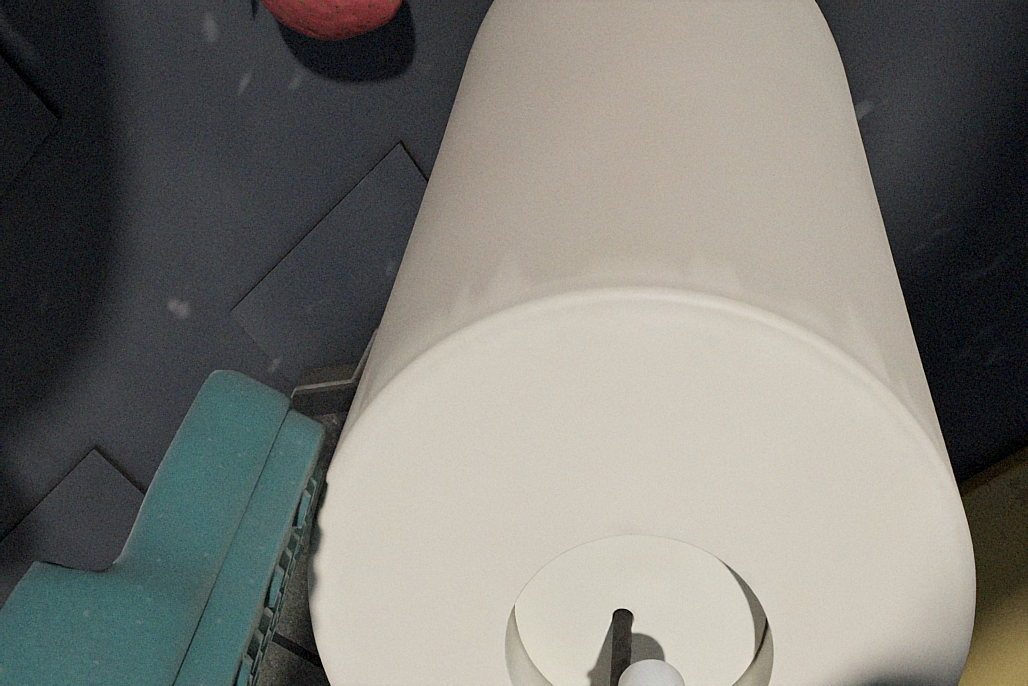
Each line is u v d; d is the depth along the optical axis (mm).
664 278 78
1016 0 154
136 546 67
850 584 95
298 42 161
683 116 99
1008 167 170
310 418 85
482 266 86
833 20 156
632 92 102
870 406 83
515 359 81
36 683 56
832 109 123
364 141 170
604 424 85
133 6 158
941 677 103
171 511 70
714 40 114
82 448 213
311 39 160
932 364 194
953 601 96
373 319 190
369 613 100
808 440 85
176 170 174
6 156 173
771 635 103
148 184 176
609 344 80
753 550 93
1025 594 223
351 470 89
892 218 176
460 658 104
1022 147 167
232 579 69
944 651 101
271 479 76
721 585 105
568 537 93
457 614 99
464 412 84
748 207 89
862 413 83
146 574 65
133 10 158
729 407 83
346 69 163
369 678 106
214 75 164
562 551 94
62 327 195
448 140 125
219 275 187
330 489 90
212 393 79
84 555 231
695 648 111
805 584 95
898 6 155
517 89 113
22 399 206
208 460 73
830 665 102
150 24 160
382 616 100
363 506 91
